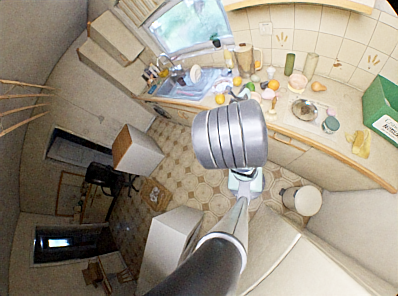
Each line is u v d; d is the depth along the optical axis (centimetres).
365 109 19.1
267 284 17.3
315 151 45.8
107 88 166.1
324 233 45.9
